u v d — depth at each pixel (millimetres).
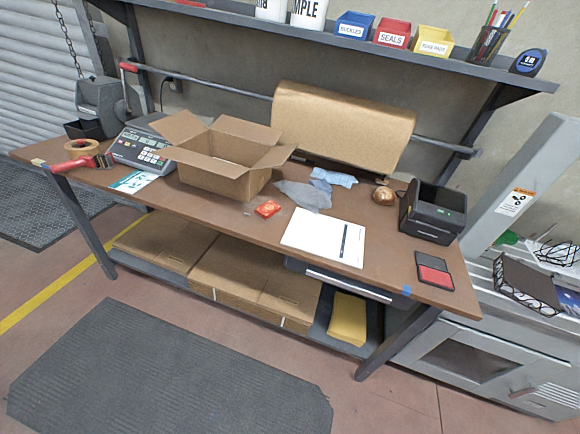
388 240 891
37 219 1836
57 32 1337
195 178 931
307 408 1197
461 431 1225
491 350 1007
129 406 1098
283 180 1064
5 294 1386
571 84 882
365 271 758
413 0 880
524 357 971
